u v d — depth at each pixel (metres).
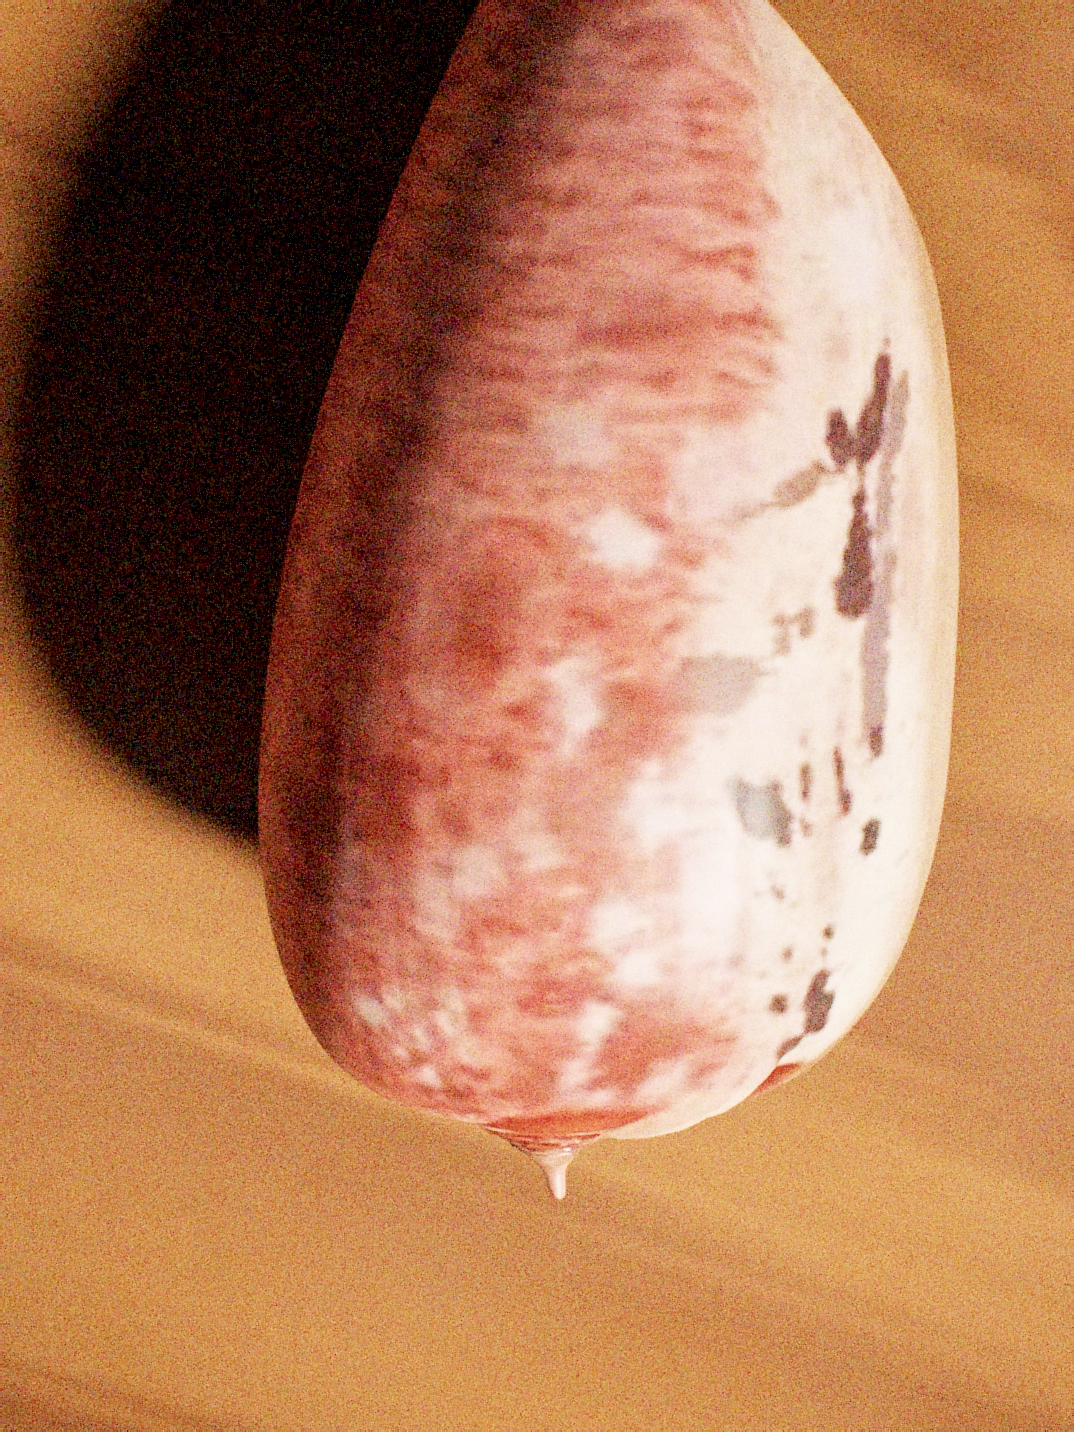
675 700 0.128
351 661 0.132
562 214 0.128
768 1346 0.169
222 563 0.154
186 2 0.144
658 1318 0.168
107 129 0.146
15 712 0.157
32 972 0.162
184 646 0.155
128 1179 0.166
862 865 0.135
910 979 0.161
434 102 0.134
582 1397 0.170
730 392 0.127
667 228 0.127
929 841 0.140
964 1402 0.170
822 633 0.130
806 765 0.131
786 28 0.131
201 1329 0.169
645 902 0.130
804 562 0.129
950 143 0.145
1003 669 0.155
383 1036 0.136
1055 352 0.149
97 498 0.152
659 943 0.131
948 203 0.147
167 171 0.147
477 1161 0.165
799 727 0.130
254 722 0.157
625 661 0.128
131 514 0.153
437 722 0.130
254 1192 0.166
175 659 0.155
